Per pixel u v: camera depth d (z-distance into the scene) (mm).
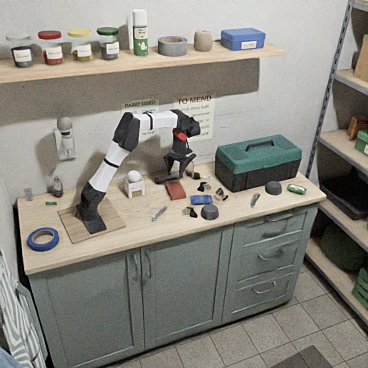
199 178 1906
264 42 1713
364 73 1897
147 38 1468
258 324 2231
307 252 2550
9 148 1613
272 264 2024
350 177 2484
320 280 2516
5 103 1511
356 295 2242
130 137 1494
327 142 2160
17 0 1344
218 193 1808
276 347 2117
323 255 2532
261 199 1795
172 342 2121
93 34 1497
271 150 1849
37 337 907
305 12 1795
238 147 1863
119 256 1568
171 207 1726
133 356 2047
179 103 1798
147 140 1844
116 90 1653
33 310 929
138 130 1499
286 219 1776
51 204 1706
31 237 1505
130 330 1870
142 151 1866
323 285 2483
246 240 1835
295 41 1859
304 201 1797
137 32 1433
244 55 1564
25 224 1603
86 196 1554
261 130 2078
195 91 1800
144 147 1858
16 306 790
